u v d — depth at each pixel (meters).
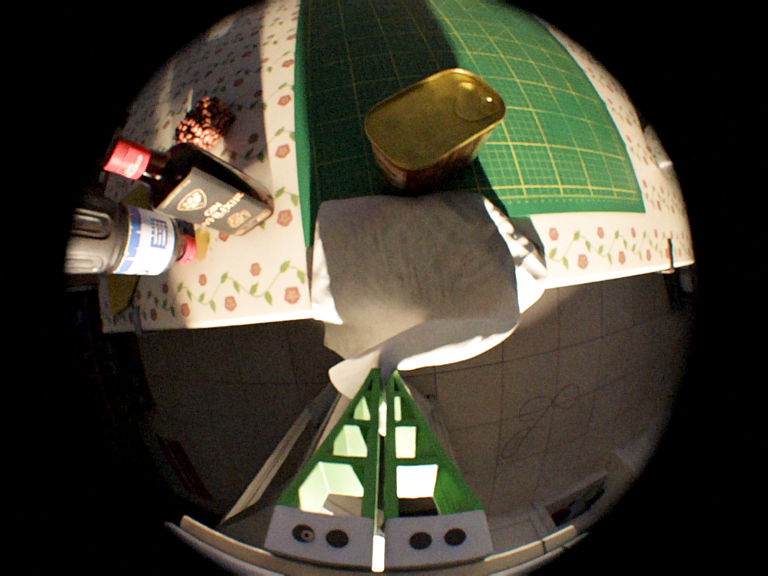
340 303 0.229
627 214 0.204
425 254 0.215
